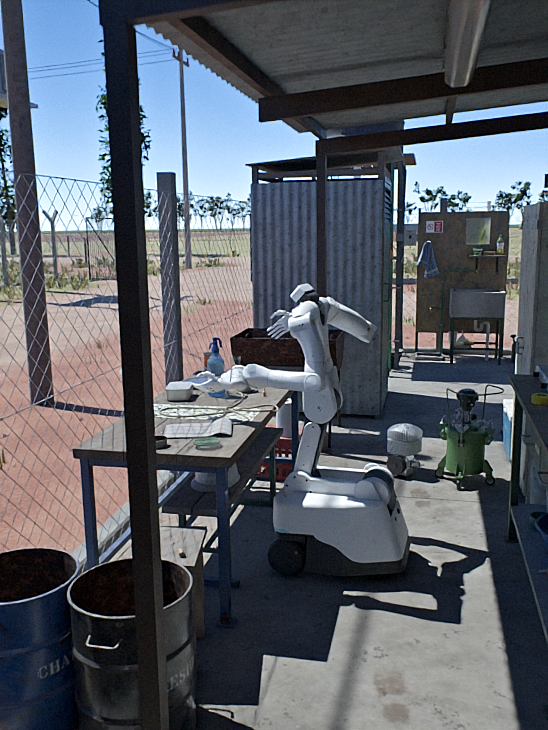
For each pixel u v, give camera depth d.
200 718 2.396
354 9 2.301
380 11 2.306
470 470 4.448
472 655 2.725
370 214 5.753
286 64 2.904
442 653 2.741
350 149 4.736
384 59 2.967
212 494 3.224
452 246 8.698
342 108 3.132
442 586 3.250
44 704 2.255
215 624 2.963
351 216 5.789
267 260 6.019
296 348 5.264
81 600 2.324
